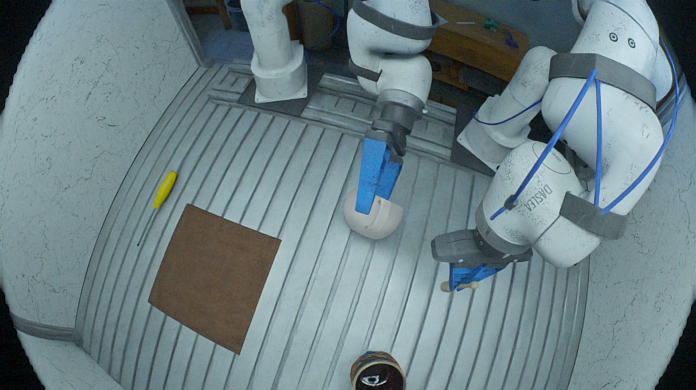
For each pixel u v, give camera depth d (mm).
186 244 504
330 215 539
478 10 1328
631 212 388
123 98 474
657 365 133
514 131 453
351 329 459
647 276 287
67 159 356
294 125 617
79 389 227
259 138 602
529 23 1221
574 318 456
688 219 178
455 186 570
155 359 407
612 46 102
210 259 495
